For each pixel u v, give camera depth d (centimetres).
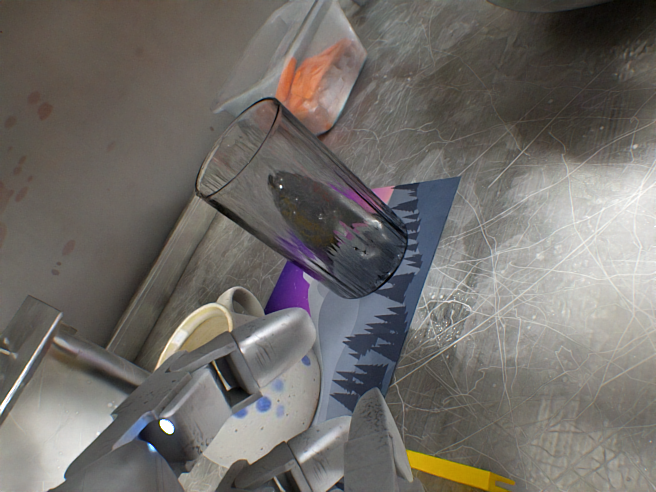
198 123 65.7
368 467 12.4
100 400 35.0
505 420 22.4
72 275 55.0
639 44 28.8
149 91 61.2
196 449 14.7
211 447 28.7
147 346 56.0
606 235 23.8
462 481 19.5
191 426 14.7
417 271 31.5
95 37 57.0
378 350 30.2
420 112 41.8
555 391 21.5
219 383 17.0
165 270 58.9
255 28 72.1
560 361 22.1
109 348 54.4
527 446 21.1
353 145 47.1
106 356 36.3
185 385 15.6
